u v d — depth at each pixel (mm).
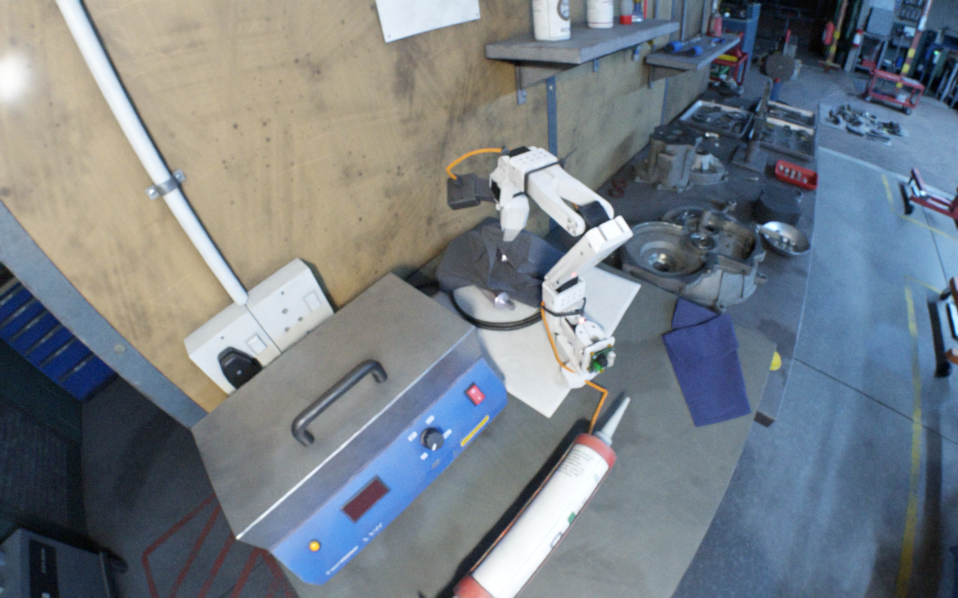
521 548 315
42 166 243
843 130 3086
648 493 371
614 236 348
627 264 754
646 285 605
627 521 353
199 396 480
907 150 2652
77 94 244
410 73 529
